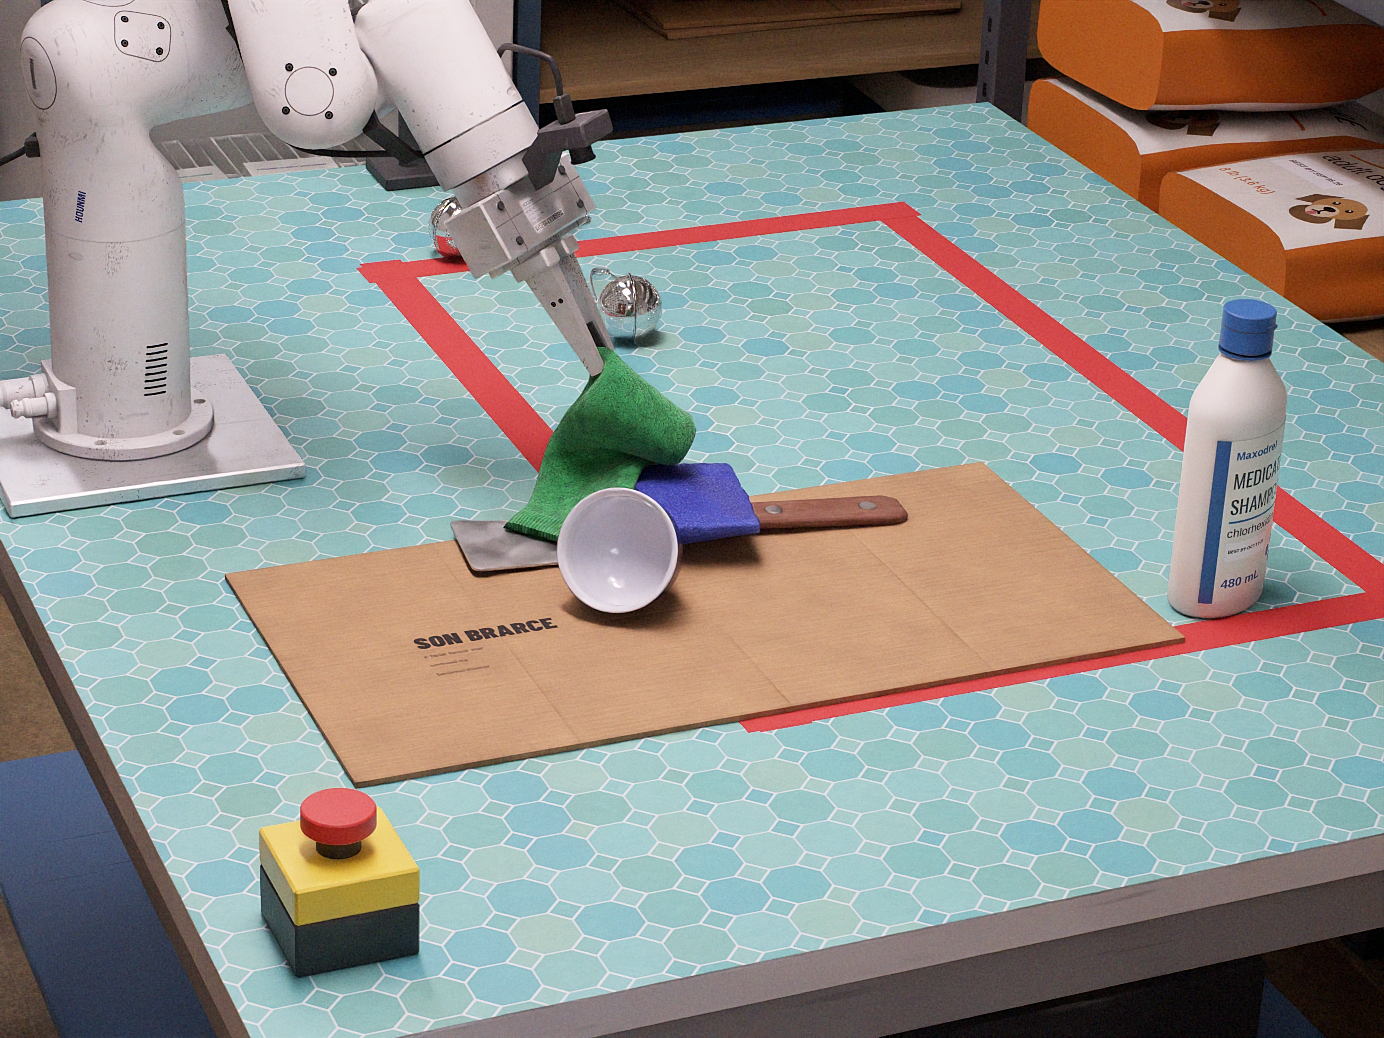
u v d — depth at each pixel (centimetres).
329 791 168.4
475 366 240.0
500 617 202.8
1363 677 201.1
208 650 198.3
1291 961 310.1
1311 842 182.8
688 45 396.1
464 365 240.1
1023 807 185.1
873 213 273.2
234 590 204.9
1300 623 207.4
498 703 192.8
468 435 228.8
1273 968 308.8
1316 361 247.4
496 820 181.5
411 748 187.5
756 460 226.9
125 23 209.7
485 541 211.1
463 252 207.7
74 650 197.6
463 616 202.7
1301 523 221.0
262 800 182.4
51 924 265.1
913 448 229.8
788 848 180.0
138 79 210.1
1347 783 189.1
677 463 213.9
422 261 259.0
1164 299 257.9
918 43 400.6
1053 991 180.4
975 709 195.4
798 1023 173.9
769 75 389.3
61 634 199.4
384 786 184.4
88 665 196.0
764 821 182.5
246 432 224.8
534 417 232.0
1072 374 243.2
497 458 225.5
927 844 181.0
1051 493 223.8
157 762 185.8
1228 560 205.4
